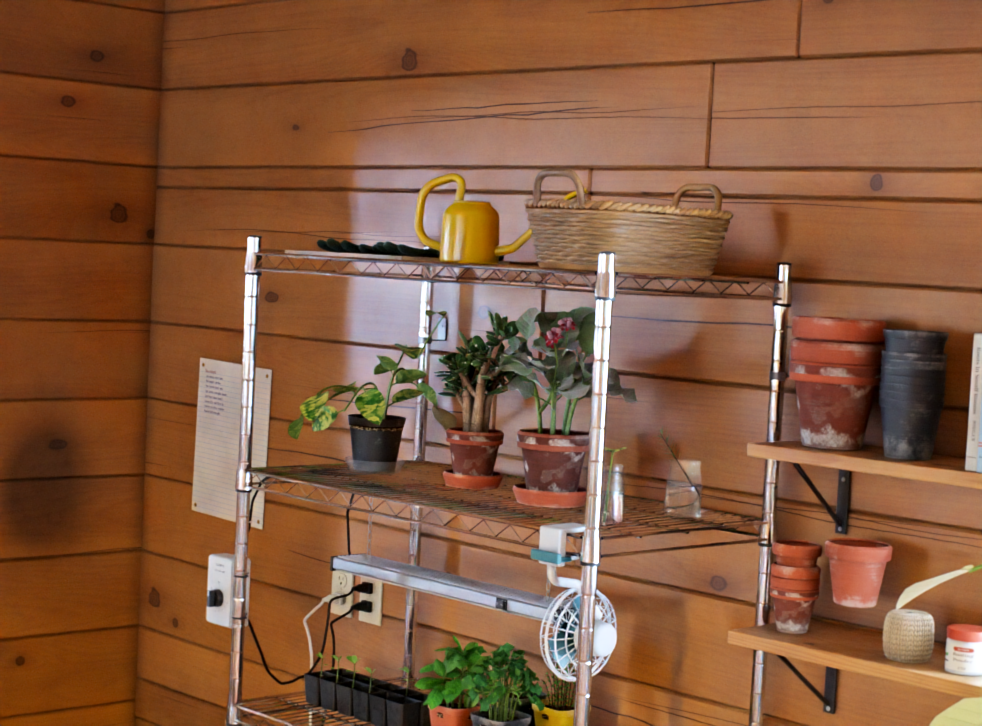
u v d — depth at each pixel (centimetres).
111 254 451.4
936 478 277.9
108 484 455.9
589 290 287.0
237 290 434.6
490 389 342.7
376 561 358.2
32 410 439.8
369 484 337.6
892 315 306.0
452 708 328.0
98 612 456.7
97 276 449.2
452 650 325.4
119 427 456.8
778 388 315.8
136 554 463.0
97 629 457.4
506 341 370.7
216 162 440.4
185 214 449.8
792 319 301.5
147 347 460.5
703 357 334.7
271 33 425.2
